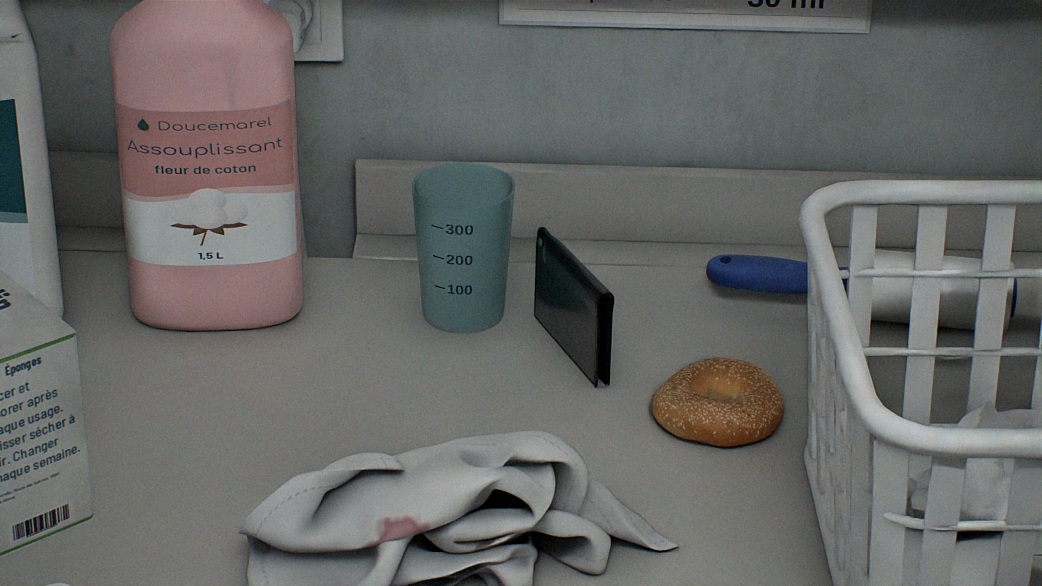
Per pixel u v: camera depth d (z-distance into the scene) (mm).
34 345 1325
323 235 1772
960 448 1164
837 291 1293
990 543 1394
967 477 1391
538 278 1611
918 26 1668
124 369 1566
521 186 1718
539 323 1629
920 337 1465
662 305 1655
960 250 1735
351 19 1679
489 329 1621
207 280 1588
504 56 1690
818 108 1704
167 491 1438
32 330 1338
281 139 1547
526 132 1721
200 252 1575
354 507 1334
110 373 1561
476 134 1724
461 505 1318
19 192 1526
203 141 1533
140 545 1387
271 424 1508
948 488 1186
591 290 1526
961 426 1426
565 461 1352
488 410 1527
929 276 1444
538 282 1613
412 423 1512
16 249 1546
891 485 1199
